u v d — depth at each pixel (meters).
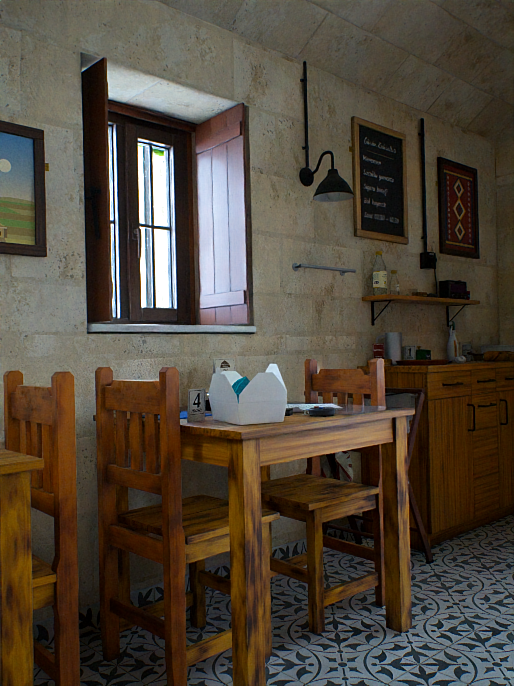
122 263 2.876
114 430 2.238
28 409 1.733
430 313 3.801
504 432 3.521
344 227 3.283
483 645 2.087
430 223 3.822
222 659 2.032
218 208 2.901
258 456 1.760
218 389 1.933
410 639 2.141
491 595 2.501
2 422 2.089
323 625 2.214
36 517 2.159
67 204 2.262
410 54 3.360
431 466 3.031
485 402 3.389
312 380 2.694
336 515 2.278
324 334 3.162
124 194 2.892
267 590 2.038
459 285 3.790
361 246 3.376
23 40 2.170
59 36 2.257
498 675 1.896
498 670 1.925
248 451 1.736
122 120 2.894
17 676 1.302
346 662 1.994
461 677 1.889
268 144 2.933
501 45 3.567
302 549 3.002
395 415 2.158
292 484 2.489
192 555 1.845
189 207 3.142
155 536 2.472
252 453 1.746
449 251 3.907
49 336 2.204
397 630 2.196
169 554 1.776
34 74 2.191
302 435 1.897
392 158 3.550
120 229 2.873
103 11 2.377
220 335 2.717
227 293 2.842
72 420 1.583
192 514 2.065
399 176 3.591
